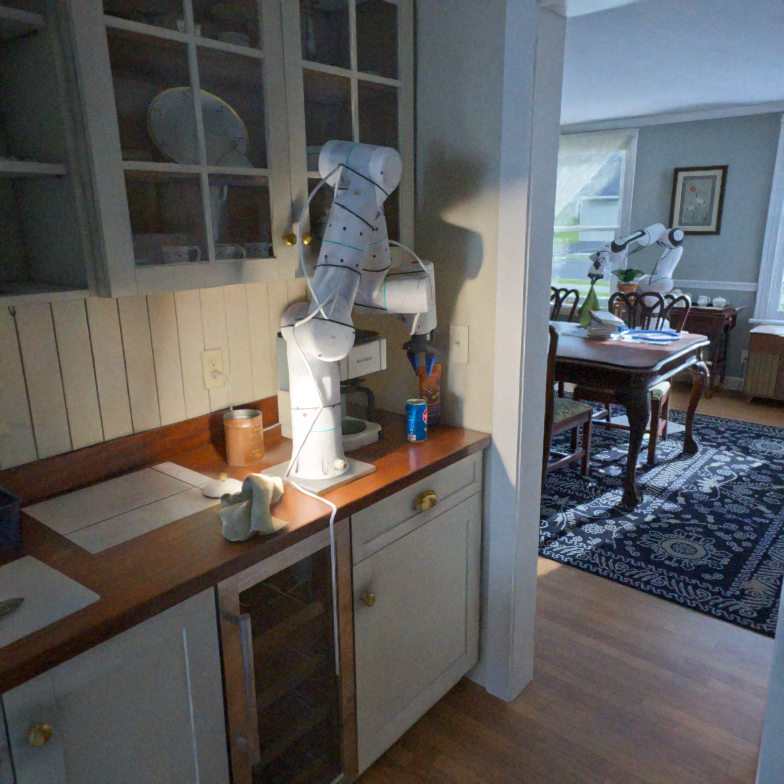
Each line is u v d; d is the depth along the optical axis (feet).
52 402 5.245
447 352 6.797
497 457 6.616
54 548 4.474
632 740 6.716
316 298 4.801
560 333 14.226
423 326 6.260
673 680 7.545
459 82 6.077
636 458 11.689
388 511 5.670
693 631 8.397
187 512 4.956
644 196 19.733
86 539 4.578
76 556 4.364
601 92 14.876
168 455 6.075
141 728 4.095
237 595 4.472
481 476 6.744
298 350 5.265
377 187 4.912
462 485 6.537
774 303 18.287
